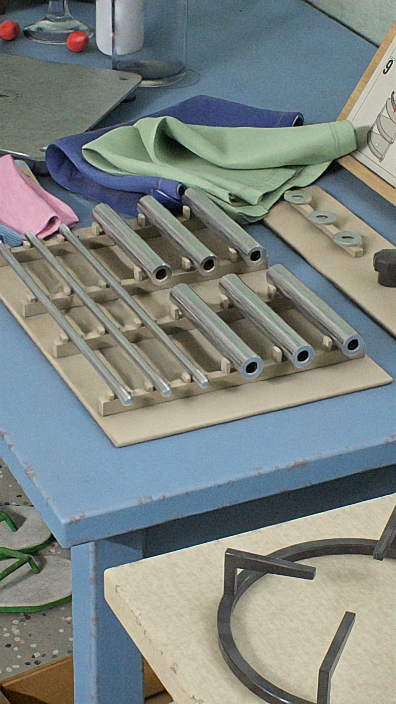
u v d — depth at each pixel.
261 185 1.566
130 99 1.779
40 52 1.902
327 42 1.945
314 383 1.289
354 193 1.595
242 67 1.872
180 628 1.031
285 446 1.223
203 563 1.087
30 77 1.775
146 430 1.229
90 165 1.578
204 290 1.414
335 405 1.272
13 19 1.994
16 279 1.426
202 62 1.884
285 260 1.475
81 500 1.162
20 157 1.608
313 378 1.295
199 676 0.994
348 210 1.551
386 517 1.133
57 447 1.217
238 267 1.436
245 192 1.541
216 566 1.084
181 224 1.451
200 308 1.323
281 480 1.207
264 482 1.201
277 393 1.276
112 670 1.269
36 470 1.192
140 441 1.222
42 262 1.453
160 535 1.243
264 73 1.858
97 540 1.206
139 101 1.782
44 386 1.289
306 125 1.734
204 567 1.083
